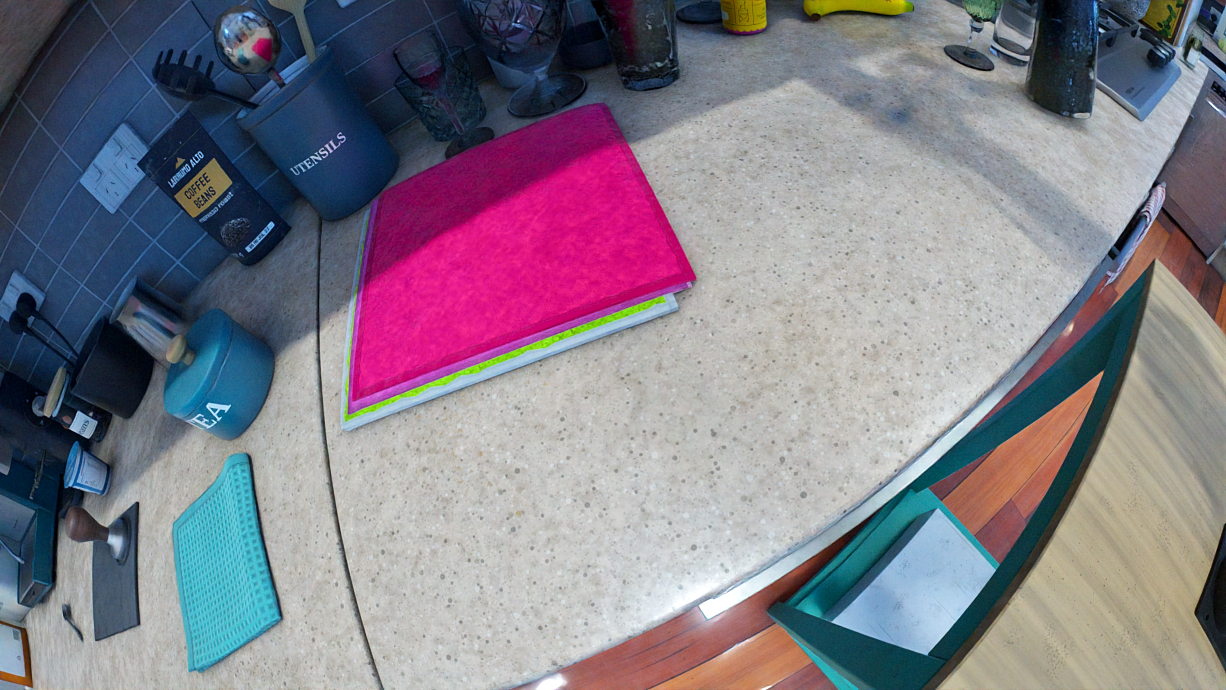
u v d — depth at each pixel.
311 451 0.281
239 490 0.265
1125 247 0.424
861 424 0.211
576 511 0.223
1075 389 0.337
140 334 0.344
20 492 0.276
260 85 0.365
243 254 0.424
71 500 0.327
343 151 0.372
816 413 0.220
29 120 0.164
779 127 0.339
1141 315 0.195
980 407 0.280
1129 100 0.265
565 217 0.318
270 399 0.319
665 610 0.189
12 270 0.235
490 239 0.326
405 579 0.221
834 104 0.343
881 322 0.235
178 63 0.261
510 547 0.220
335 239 0.410
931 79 0.343
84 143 0.247
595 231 0.304
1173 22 0.297
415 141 0.471
